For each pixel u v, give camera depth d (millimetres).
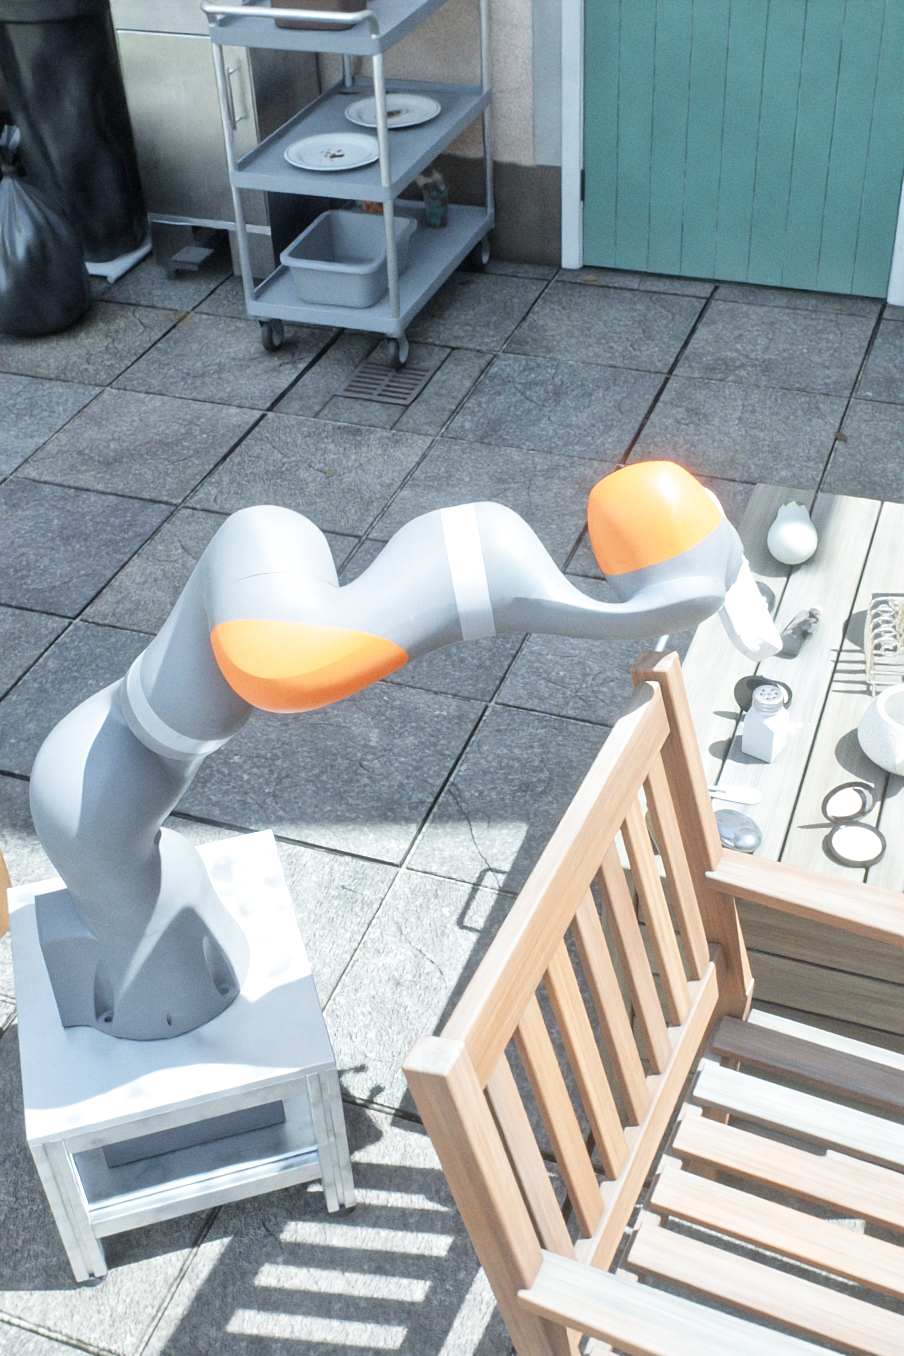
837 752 2108
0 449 3936
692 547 1521
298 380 4172
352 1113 2332
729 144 4268
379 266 4047
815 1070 1865
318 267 4058
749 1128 2091
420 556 1533
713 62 4152
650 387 4047
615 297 4473
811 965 1973
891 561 2452
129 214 4714
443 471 3763
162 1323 2083
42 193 4297
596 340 4267
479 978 1363
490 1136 1334
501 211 4620
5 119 5034
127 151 4664
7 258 4232
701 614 1549
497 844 2763
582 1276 1420
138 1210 2062
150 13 4171
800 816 2015
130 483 3780
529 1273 1408
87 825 1805
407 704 3078
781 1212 1719
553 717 3032
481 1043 1338
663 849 1724
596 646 3198
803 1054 1884
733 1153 1780
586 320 4365
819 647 2289
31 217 4219
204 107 4280
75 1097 1959
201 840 2802
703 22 4100
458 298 4510
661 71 4214
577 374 4118
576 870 1498
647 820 2003
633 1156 1646
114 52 4561
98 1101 1953
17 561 3534
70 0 4262
